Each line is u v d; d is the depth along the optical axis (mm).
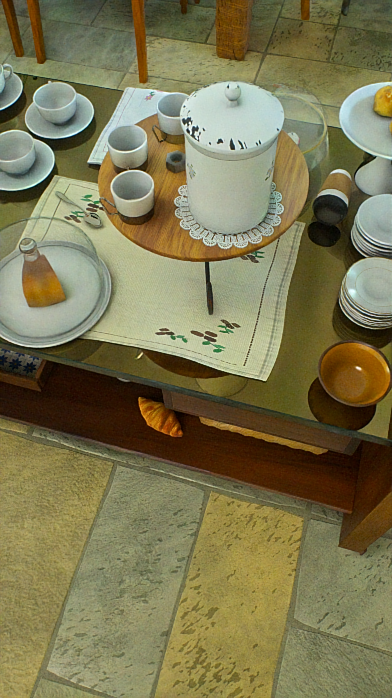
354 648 1213
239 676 1193
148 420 1306
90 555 1318
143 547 1323
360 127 1046
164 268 1076
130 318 1022
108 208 890
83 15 2336
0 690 1191
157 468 1413
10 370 1396
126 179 859
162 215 880
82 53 2215
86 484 1398
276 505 1364
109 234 1118
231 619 1246
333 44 2209
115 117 1265
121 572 1298
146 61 2071
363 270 998
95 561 1311
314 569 1291
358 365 951
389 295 977
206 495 1380
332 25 2267
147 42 2239
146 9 2346
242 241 849
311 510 1357
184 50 2209
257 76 2126
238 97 714
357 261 1000
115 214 875
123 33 2271
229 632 1234
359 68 2133
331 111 2022
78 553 1320
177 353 985
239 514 1355
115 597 1273
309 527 1336
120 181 855
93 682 1194
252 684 1186
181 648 1221
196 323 1017
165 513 1359
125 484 1396
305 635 1228
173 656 1214
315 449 1261
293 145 947
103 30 2283
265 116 724
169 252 847
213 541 1326
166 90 2097
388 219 1053
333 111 2022
